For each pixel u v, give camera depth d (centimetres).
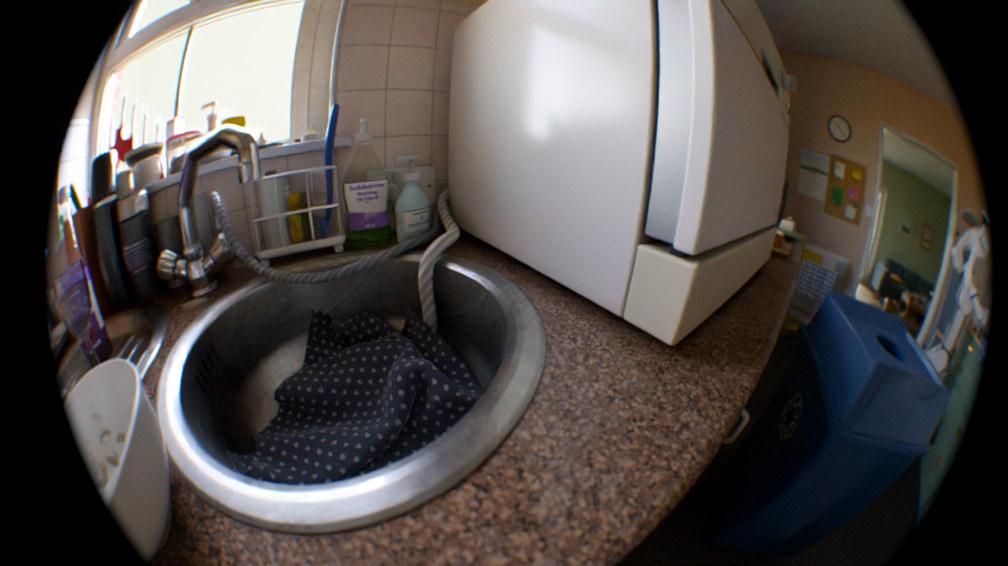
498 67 35.4
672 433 16.1
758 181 27.9
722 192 20.1
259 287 31.9
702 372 21.6
